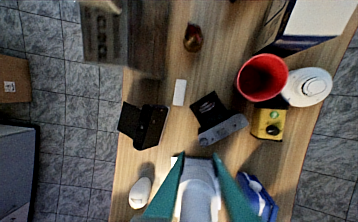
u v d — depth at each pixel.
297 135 0.444
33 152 1.542
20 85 1.469
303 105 0.397
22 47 1.493
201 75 0.449
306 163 1.339
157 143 0.461
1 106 1.611
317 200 1.377
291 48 0.346
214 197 0.408
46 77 1.514
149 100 0.482
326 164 1.323
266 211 0.359
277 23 0.321
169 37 0.445
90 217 1.700
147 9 0.278
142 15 0.259
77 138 1.581
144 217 0.087
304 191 1.378
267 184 0.476
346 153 1.294
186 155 0.496
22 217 1.617
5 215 1.483
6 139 1.340
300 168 0.457
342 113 1.253
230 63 0.434
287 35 0.287
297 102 0.396
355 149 1.283
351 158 1.296
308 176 1.354
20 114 1.605
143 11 0.262
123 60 0.221
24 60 1.481
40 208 1.746
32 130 1.494
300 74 0.385
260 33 0.401
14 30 1.476
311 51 0.409
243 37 0.421
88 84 1.476
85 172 1.631
